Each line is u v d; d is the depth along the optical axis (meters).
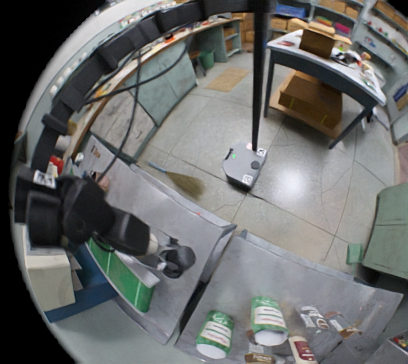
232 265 0.385
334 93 0.993
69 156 0.392
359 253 1.017
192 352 0.267
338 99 0.975
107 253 0.271
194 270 0.364
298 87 0.993
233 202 1.148
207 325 0.267
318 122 1.089
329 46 0.370
